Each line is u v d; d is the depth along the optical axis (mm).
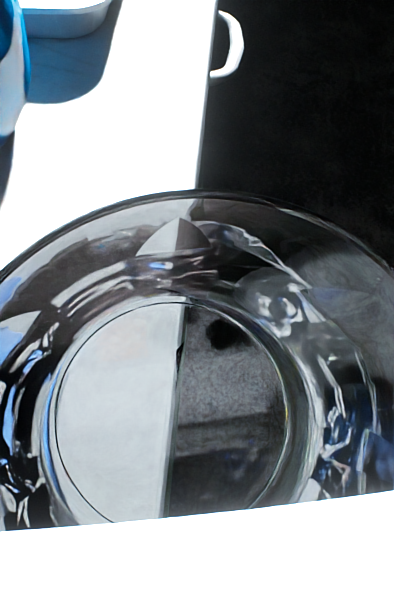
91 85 380
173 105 372
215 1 432
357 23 1787
